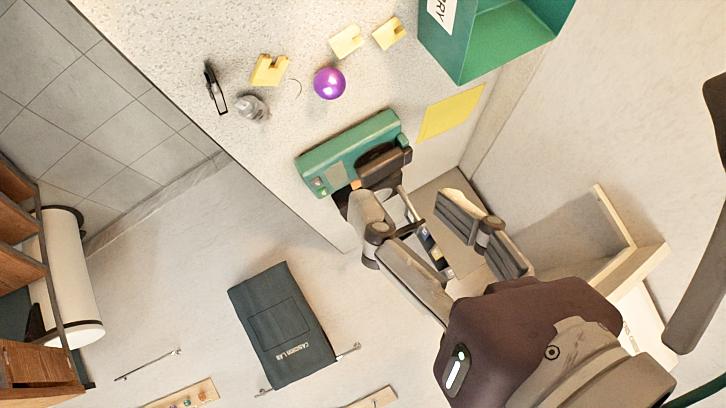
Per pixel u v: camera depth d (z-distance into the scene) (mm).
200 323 1662
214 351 1615
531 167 826
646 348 520
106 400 1581
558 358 69
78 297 1301
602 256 691
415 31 448
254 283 1614
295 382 1539
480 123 927
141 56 269
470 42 454
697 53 277
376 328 1574
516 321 79
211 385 1556
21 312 1360
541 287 93
